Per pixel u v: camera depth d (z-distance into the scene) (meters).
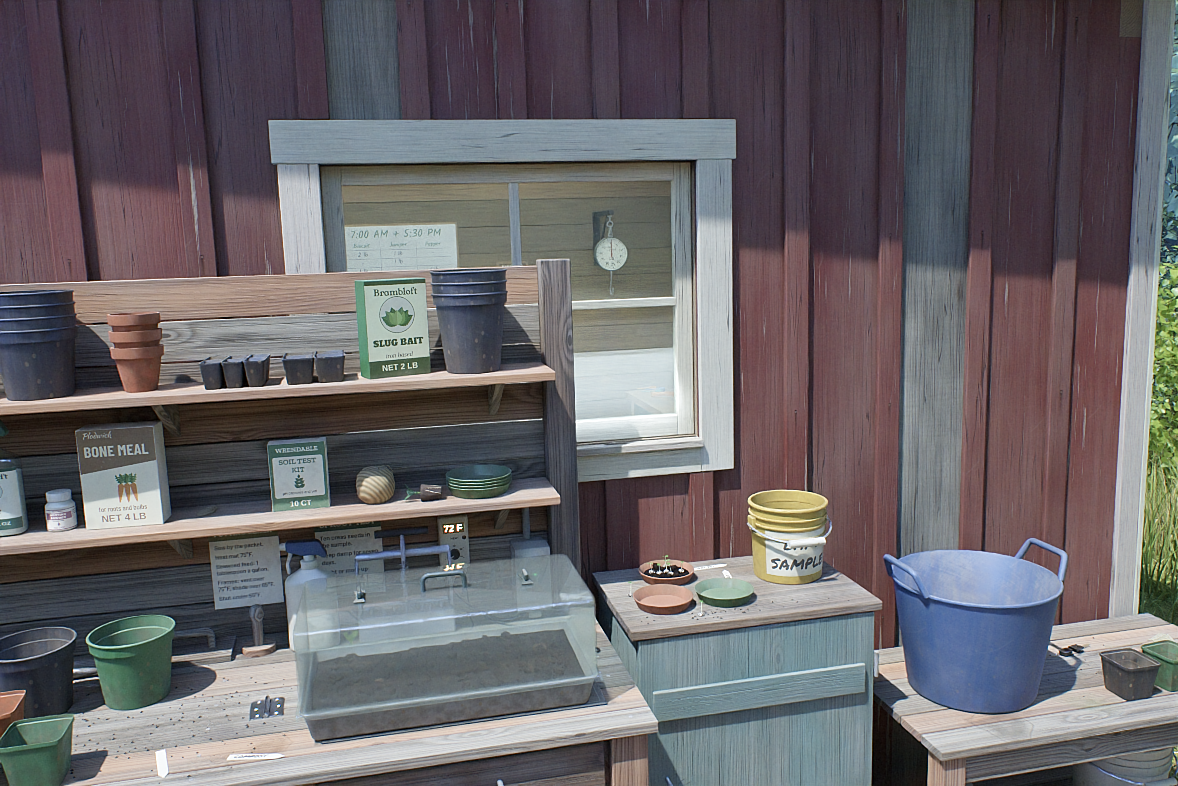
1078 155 2.570
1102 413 2.728
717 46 2.321
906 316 2.543
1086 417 2.718
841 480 2.570
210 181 2.108
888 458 2.573
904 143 2.469
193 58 2.049
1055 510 2.719
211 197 2.107
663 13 2.280
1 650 1.868
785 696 2.154
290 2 2.092
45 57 1.986
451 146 2.193
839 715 2.208
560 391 2.224
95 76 2.027
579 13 2.236
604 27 2.236
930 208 2.513
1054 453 2.690
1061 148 2.557
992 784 2.695
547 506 2.298
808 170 2.402
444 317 2.053
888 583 2.629
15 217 2.032
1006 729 2.183
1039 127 2.551
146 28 2.036
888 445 2.567
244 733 1.752
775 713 2.169
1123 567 2.800
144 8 2.030
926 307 2.552
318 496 2.069
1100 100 2.581
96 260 2.079
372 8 2.132
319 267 2.168
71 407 1.862
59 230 2.039
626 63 2.278
